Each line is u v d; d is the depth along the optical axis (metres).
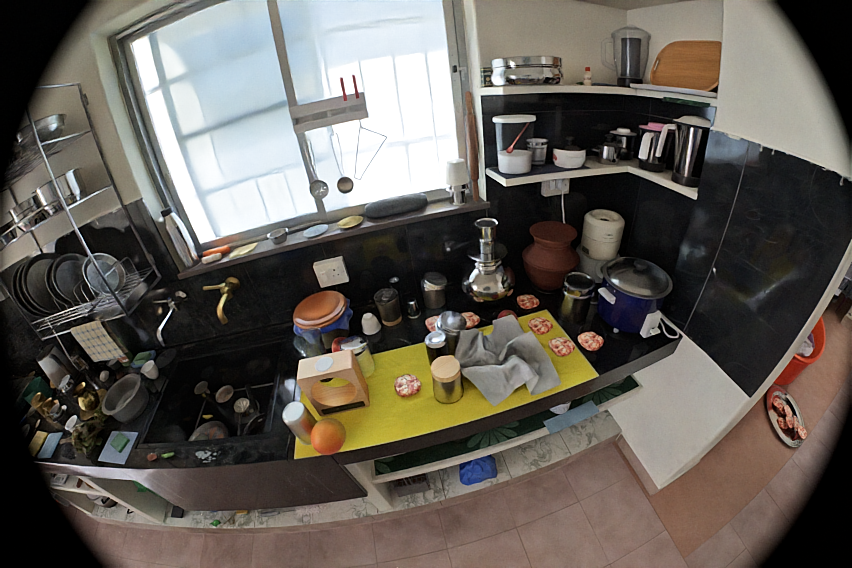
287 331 1.101
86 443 0.594
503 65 0.695
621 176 1.109
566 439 1.233
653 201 0.974
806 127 0.325
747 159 0.493
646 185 0.988
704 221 0.671
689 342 0.795
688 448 0.801
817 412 0.925
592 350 0.843
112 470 0.592
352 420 0.759
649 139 0.774
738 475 0.902
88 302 0.644
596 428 1.245
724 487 0.889
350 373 0.705
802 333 0.430
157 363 0.986
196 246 1.011
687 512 0.872
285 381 0.892
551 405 0.796
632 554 0.814
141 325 0.984
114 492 0.748
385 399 0.809
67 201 0.536
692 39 0.588
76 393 0.722
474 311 1.079
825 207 0.327
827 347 1.207
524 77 0.682
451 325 0.869
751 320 0.560
